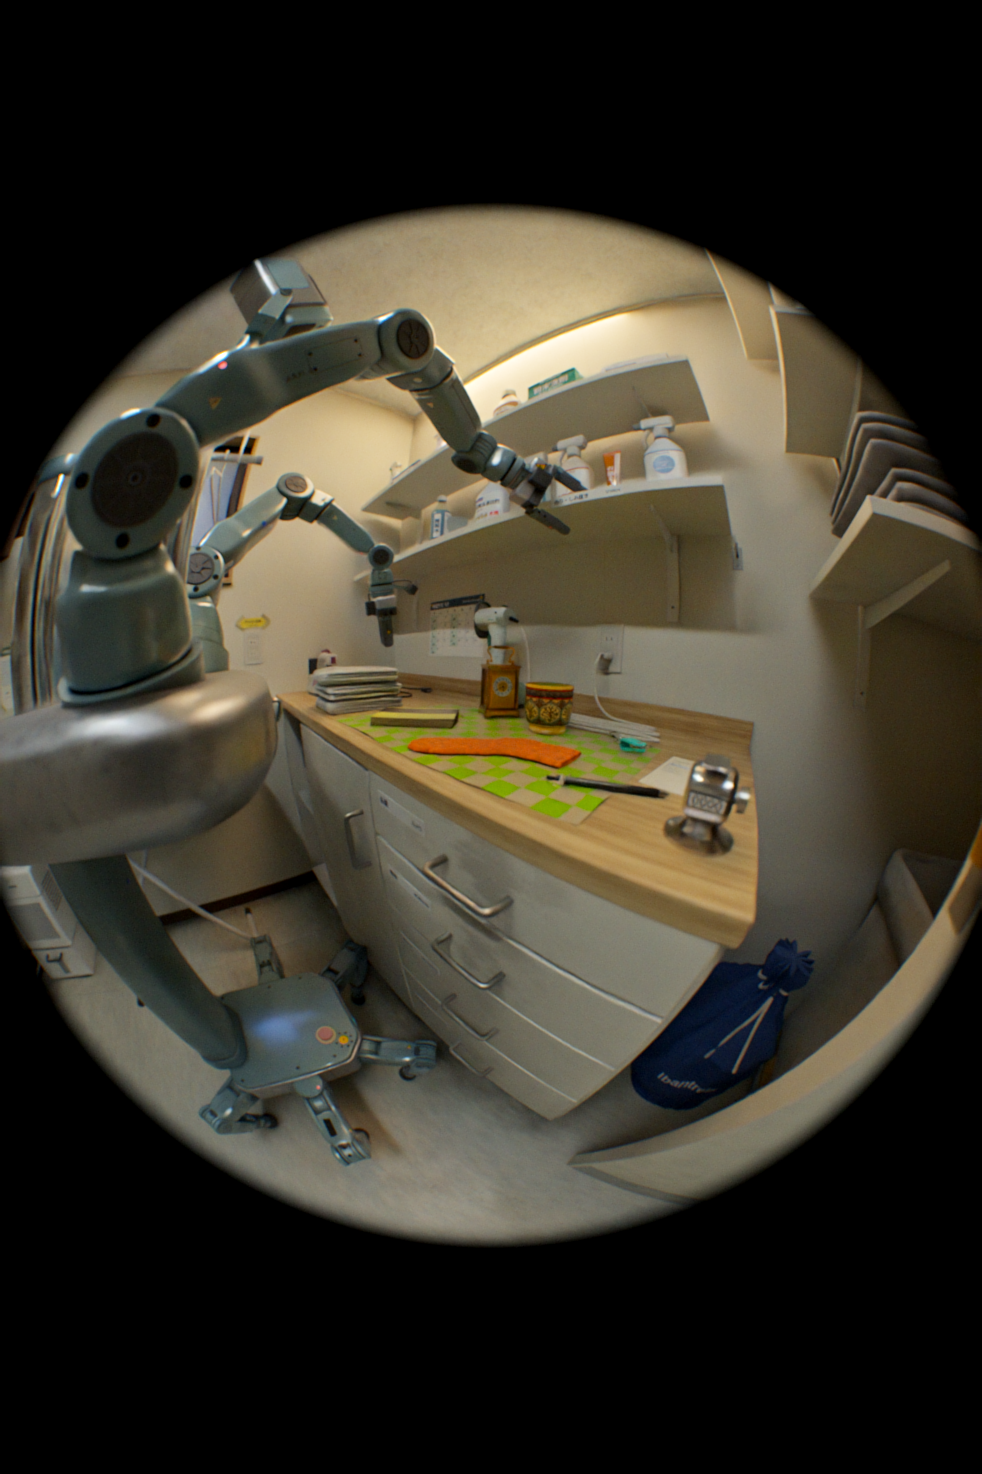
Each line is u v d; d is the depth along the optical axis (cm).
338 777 55.8
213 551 34.7
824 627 37.3
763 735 50.3
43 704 9.5
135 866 46.7
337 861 71.0
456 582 105.7
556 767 39.3
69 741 7.0
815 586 32.2
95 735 8.6
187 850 78.7
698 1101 25.6
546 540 70.8
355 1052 38.3
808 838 43.0
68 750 6.8
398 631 135.6
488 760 41.5
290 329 14.8
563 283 27.4
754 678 50.3
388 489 90.7
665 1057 33.7
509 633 93.2
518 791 32.5
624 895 19.2
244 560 81.6
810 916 40.2
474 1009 37.9
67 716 7.3
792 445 26.6
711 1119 7.8
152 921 24.0
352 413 88.2
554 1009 25.6
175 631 15.1
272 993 45.7
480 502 71.9
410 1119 33.6
